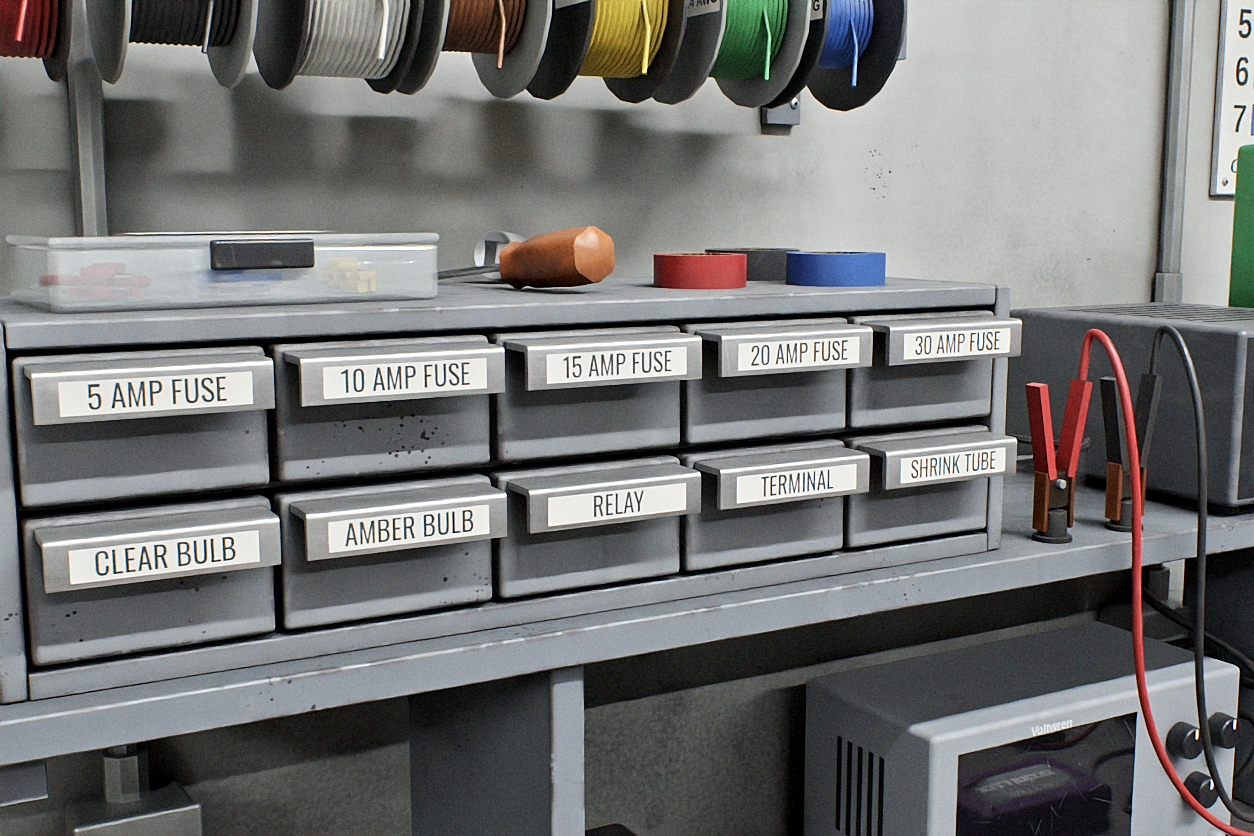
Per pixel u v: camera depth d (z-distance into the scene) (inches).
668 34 32.63
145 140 33.41
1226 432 38.33
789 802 45.52
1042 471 35.82
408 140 36.52
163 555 24.18
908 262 44.99
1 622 24.12
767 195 42.08
